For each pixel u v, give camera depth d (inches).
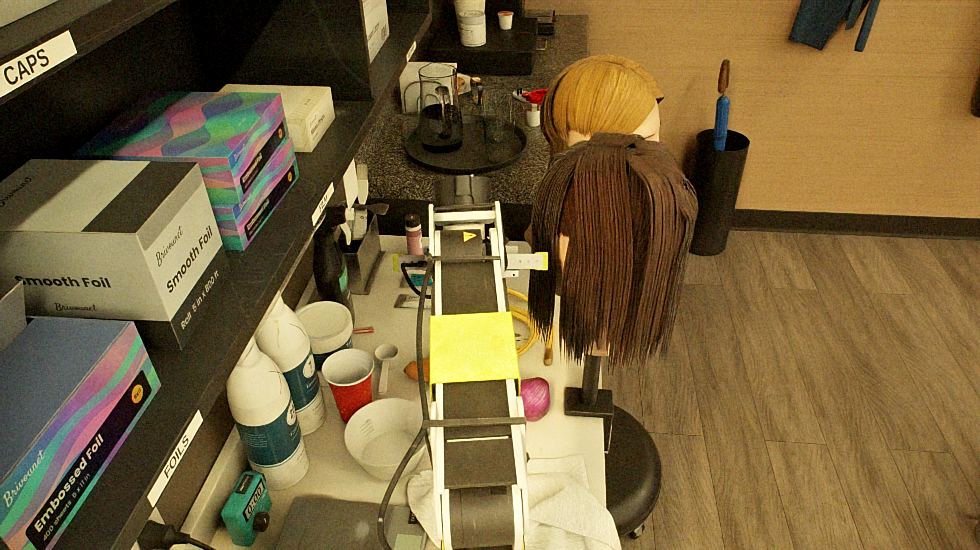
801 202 113.64
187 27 32.81
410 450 19.00
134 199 19.00
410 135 66.05
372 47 39.38
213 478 37.29
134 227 17.84
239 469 39.73
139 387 17.97
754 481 76.67
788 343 94.66
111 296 19.01
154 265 18.53
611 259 32.78
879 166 108.46
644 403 86.18
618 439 56.36
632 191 32.09
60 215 18.37
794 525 72.21
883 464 78.28
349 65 33.71
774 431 82.33
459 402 20.09
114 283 18.71
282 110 26.87
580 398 44.10
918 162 107.41
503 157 63.35
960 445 80.29
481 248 25.42
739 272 107.88
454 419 19.12
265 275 23.01
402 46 41.48
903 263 109.21
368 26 38.35
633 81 41.68
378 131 65.88
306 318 44.88
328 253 46.17
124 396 17.35
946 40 96.17
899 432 81.95
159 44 30.61
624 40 100.62
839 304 101.25
